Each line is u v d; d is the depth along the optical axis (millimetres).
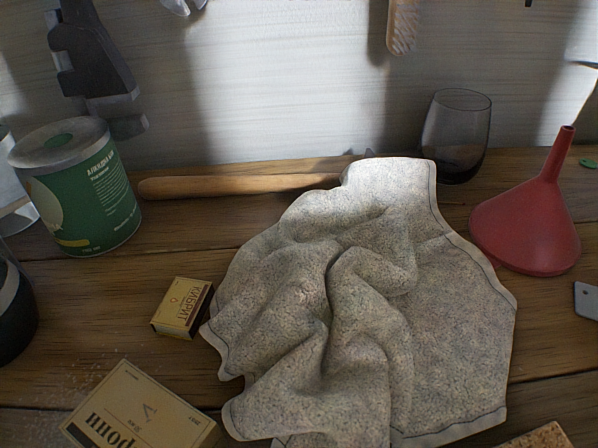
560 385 256
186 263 372
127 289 350
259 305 287
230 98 467
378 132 508
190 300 318
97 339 308
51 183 320
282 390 214
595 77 460
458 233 386
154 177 455
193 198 453
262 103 473
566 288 323
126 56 423
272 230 376
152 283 354
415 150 529
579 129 514
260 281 285
